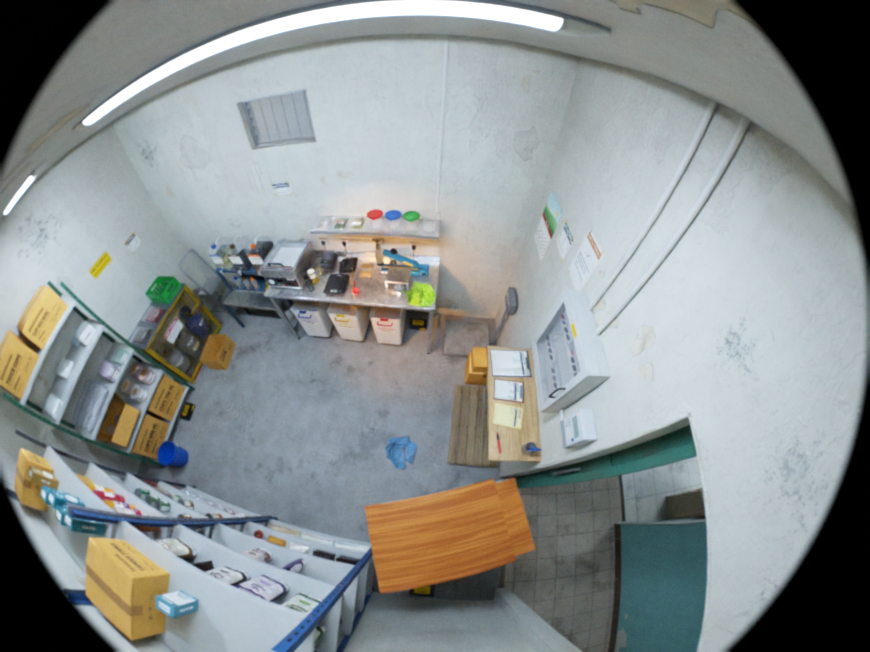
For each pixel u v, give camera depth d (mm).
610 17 150
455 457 2248
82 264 1352
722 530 307
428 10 234
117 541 484
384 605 1396
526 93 1292
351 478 2193
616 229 952
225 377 2700
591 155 1107
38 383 905
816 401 173
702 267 526
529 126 1464
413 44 1129
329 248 2565
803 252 217
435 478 2216
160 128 1420
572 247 1362
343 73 1281
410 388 2722
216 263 2424
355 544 1736
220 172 1856
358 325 2669
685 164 526
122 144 1437
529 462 1629
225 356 2740
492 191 1913
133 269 1965
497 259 2474
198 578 542
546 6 189
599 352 1005
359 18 399
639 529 1538
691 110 455
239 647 417
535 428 1570
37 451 759
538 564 1736
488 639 969
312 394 2648
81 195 1181
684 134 514
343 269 2438
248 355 2880
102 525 518
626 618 1170
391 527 1278
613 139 903
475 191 1933
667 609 869
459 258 2522
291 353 2918
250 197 2086
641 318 794
